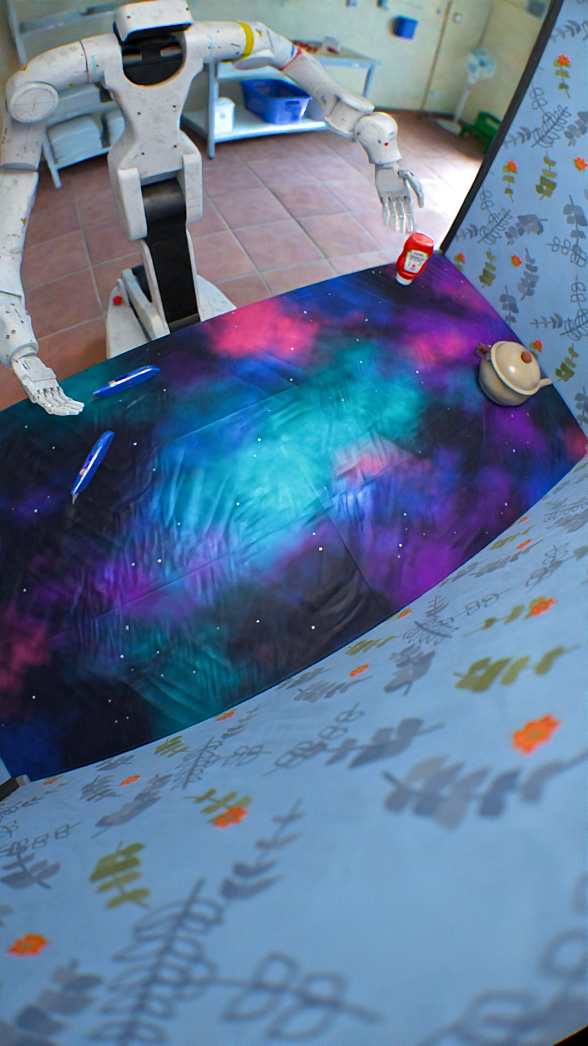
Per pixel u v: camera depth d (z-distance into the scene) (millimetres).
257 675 631
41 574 672
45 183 2370
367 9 1832
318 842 169
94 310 1890
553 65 356
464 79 2765
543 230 682
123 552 696
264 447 777
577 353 764
